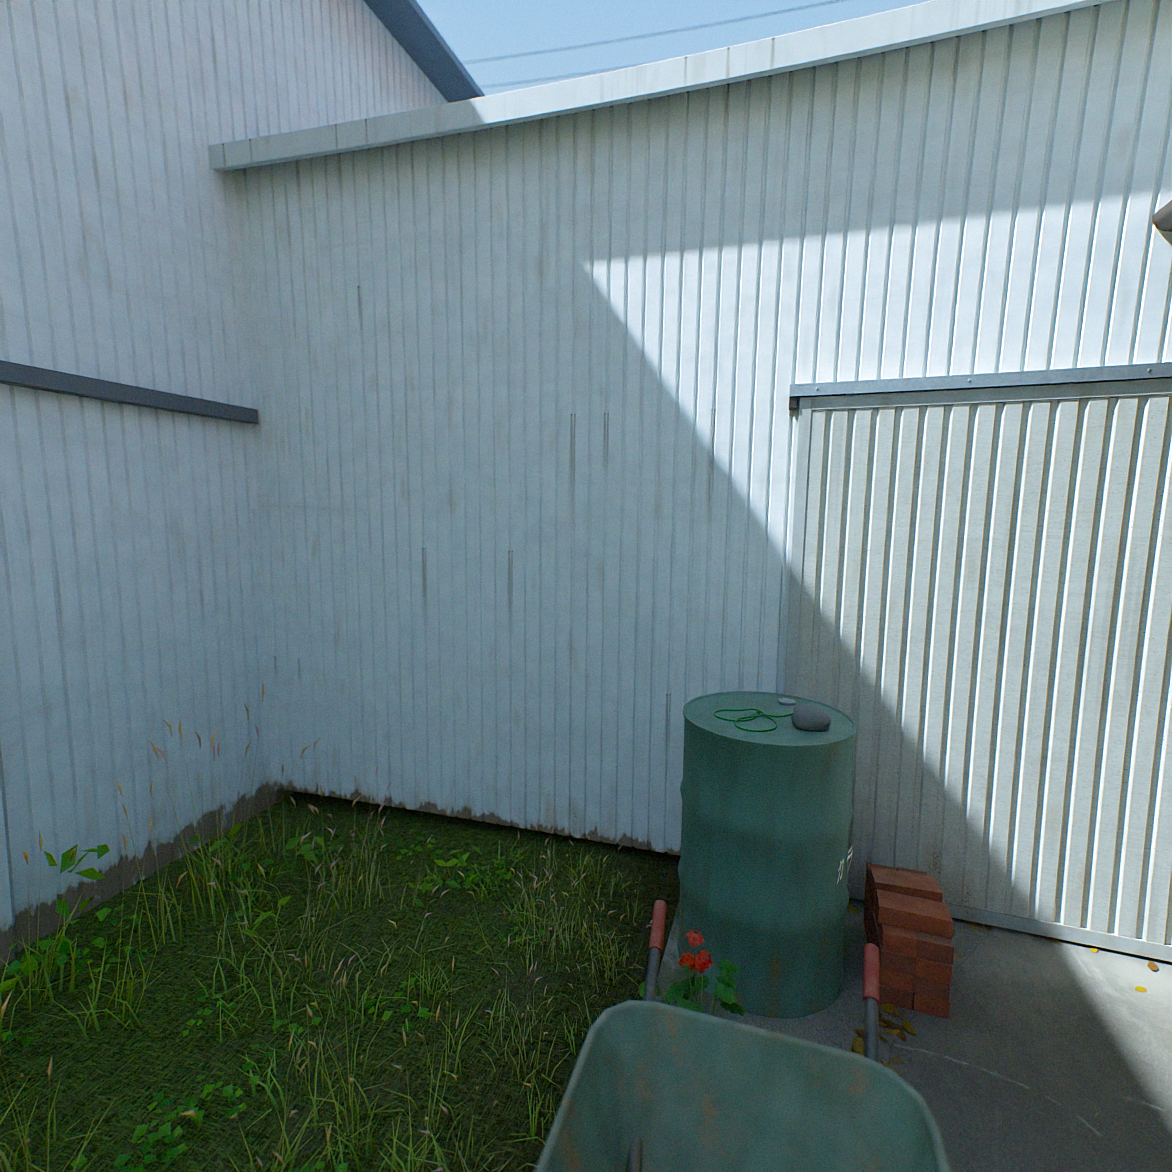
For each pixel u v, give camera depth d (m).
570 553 2.900
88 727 2.656
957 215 2.318
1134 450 2.209
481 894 2.661
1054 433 2.267
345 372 3.136
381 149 2.948
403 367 3.041
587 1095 1.187
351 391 3.151
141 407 2.786
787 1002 2.053
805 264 2.478
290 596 3.394
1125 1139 1.717
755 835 1.992
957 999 2.152
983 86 2.257
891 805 2.571
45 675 2.488
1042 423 2.268
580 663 2.947
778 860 1.995
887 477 2.429
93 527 2.631
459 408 2.979
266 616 3.457
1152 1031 2.060
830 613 2.546
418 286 2.981
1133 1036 2.037
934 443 2.371
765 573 2.663
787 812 1.975
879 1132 1.175
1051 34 2.191
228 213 3.164
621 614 2.873
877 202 2.385
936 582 2.427
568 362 2.799
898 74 2.324
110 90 2.642
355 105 3.994
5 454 2.337
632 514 2.792
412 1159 1.602
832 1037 1.986
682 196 2.589
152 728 2.900
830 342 2.482
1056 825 2.402
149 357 2.824
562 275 2.762
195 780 3.122
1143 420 2.192
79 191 2.543
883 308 2.427
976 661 2.421
